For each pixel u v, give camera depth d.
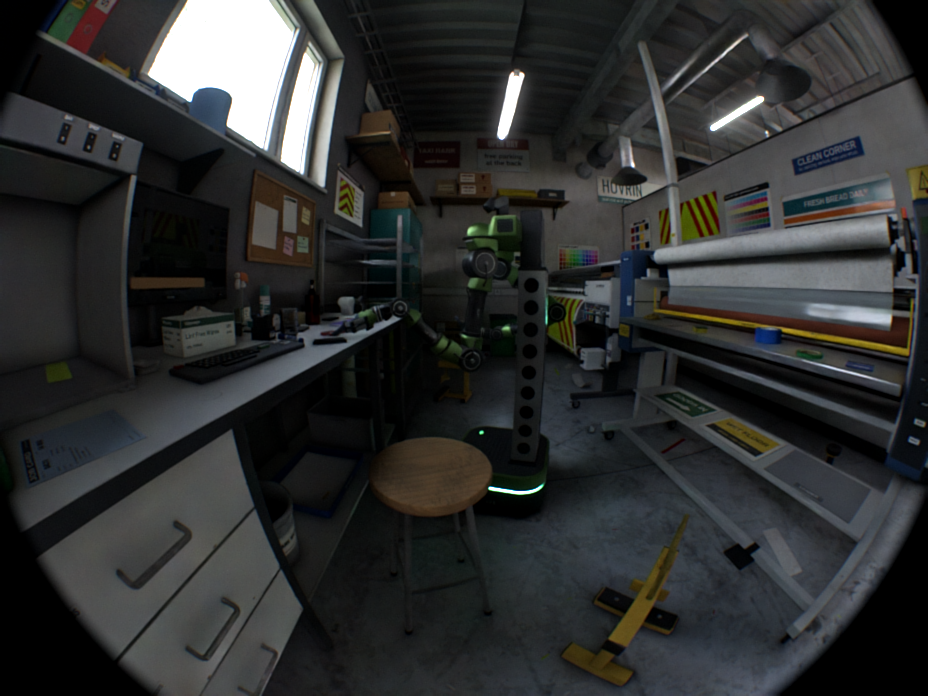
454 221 4.748
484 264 1.113
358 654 0.425
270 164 1.289
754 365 0.875
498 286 4.792
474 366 1.133
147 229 0.494
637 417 1.792
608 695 0.233
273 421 1.345
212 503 0.276
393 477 0.633
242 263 1.155
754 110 2.448
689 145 3.910
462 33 2.341
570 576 0.772
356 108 2.372
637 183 3.329
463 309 4.811
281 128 1.500
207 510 0.261
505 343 4.427
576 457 1.655
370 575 0.782
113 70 0.196
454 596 0.718
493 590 0.745
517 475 1.155
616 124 3.894
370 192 3.043
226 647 0.136
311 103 1.832
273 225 1.375
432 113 4.129
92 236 0.296
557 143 4.662
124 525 0.111
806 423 1.188
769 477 0.591
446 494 0.580
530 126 4.415
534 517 1.151
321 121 1.937
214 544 0.246
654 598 0.376
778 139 1.420
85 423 0.151
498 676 0.381
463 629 0.573
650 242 3.902
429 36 2.438
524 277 1.216
